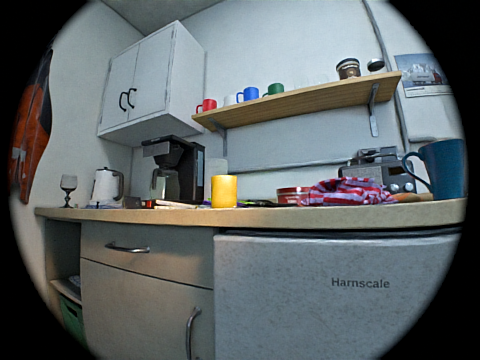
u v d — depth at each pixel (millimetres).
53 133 978
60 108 1013
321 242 330
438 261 249
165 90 974
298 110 939
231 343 364
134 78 1121
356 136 862
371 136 835
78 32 1076
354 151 858
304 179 932
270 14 1146
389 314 267
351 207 317
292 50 1050
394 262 278
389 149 748
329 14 987
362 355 269
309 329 313
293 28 1067
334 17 973
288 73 1041
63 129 1030
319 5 1018
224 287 388
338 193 333
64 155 1031
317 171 913
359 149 802
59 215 717
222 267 396
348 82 718
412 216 277
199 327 441
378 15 872
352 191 323
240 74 1169
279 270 350
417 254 266
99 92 1243
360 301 289
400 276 271
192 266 472
